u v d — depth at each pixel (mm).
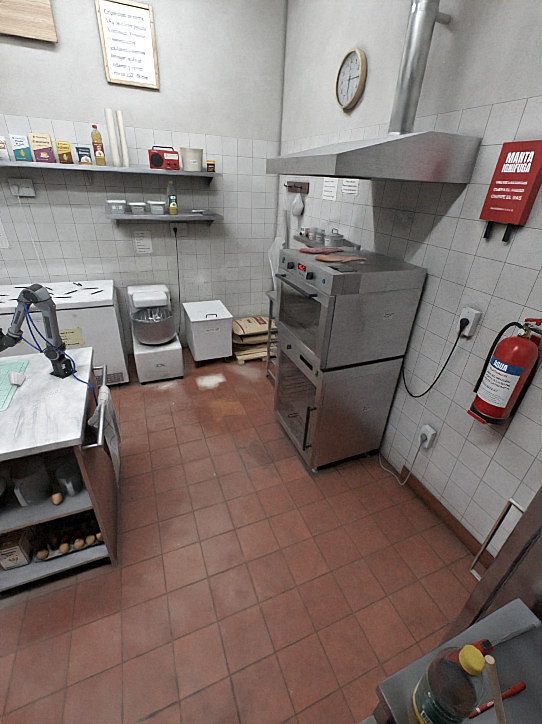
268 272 3808
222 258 3528
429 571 1725
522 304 1405
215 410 2824
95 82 2527
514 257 1407
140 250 3185
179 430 2582
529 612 795
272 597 1582
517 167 1302
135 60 2549
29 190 2639
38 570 1528
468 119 1502
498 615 786
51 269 2979
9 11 2178
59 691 1263
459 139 1420
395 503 2085
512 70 1313
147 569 1666
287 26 2798
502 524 1638
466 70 1478
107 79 2529
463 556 1804
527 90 1276
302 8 2561
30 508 1419
